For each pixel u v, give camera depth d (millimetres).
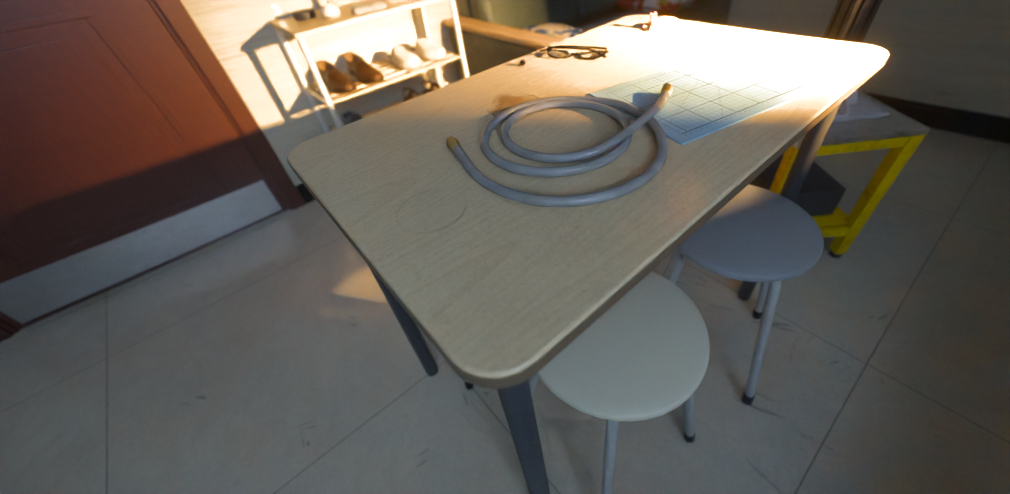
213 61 1380
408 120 683
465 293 378
